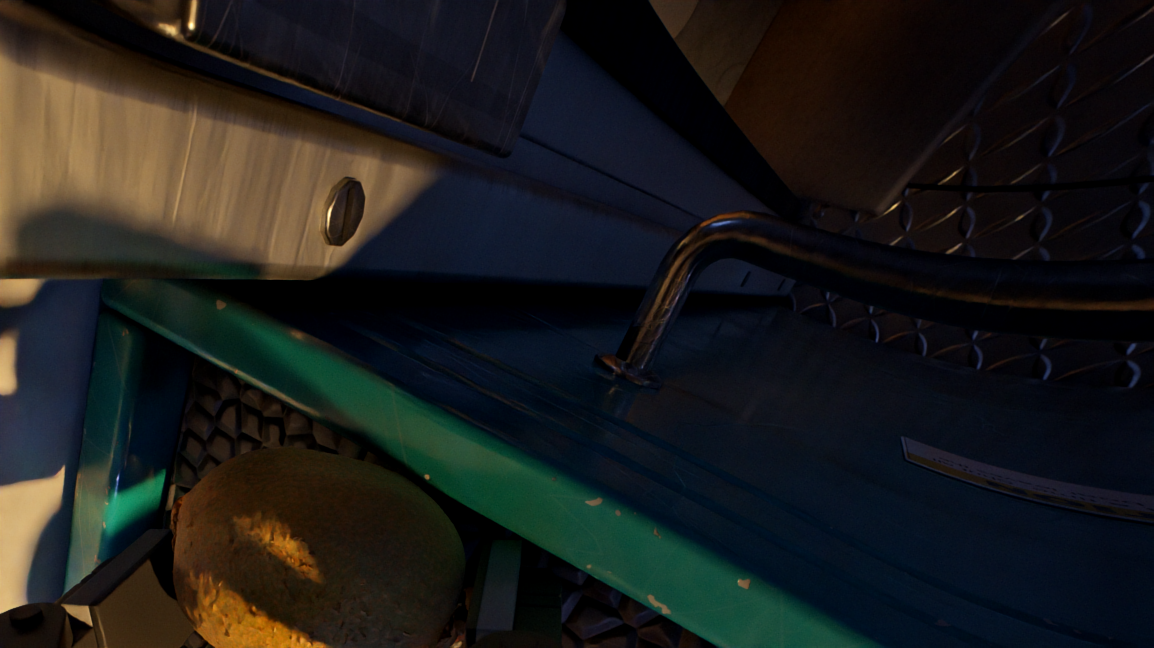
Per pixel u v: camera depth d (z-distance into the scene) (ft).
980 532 0.591
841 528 0.483
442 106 0.426
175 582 0.458
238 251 0.406
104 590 0.434
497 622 0.371
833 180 2.767
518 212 0.648
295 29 0.315
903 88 2.659
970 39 2.600
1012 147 2.610
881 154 2.703
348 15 0.334
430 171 0.508
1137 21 2.522
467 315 0.660
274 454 0.439
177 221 0.361
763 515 0.448
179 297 0.497
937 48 2.623
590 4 0.814
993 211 2.646
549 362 0.606
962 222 2.673
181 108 0.327
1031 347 2.687
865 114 2.700
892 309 0.554
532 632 0.354
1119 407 1.806
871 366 1.672
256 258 0.420
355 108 0.646
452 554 0.425
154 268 0.368
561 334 0.728
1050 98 2.576
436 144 0.772
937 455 0.844
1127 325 0.513
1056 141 2.584
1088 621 0.454
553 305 0.869
